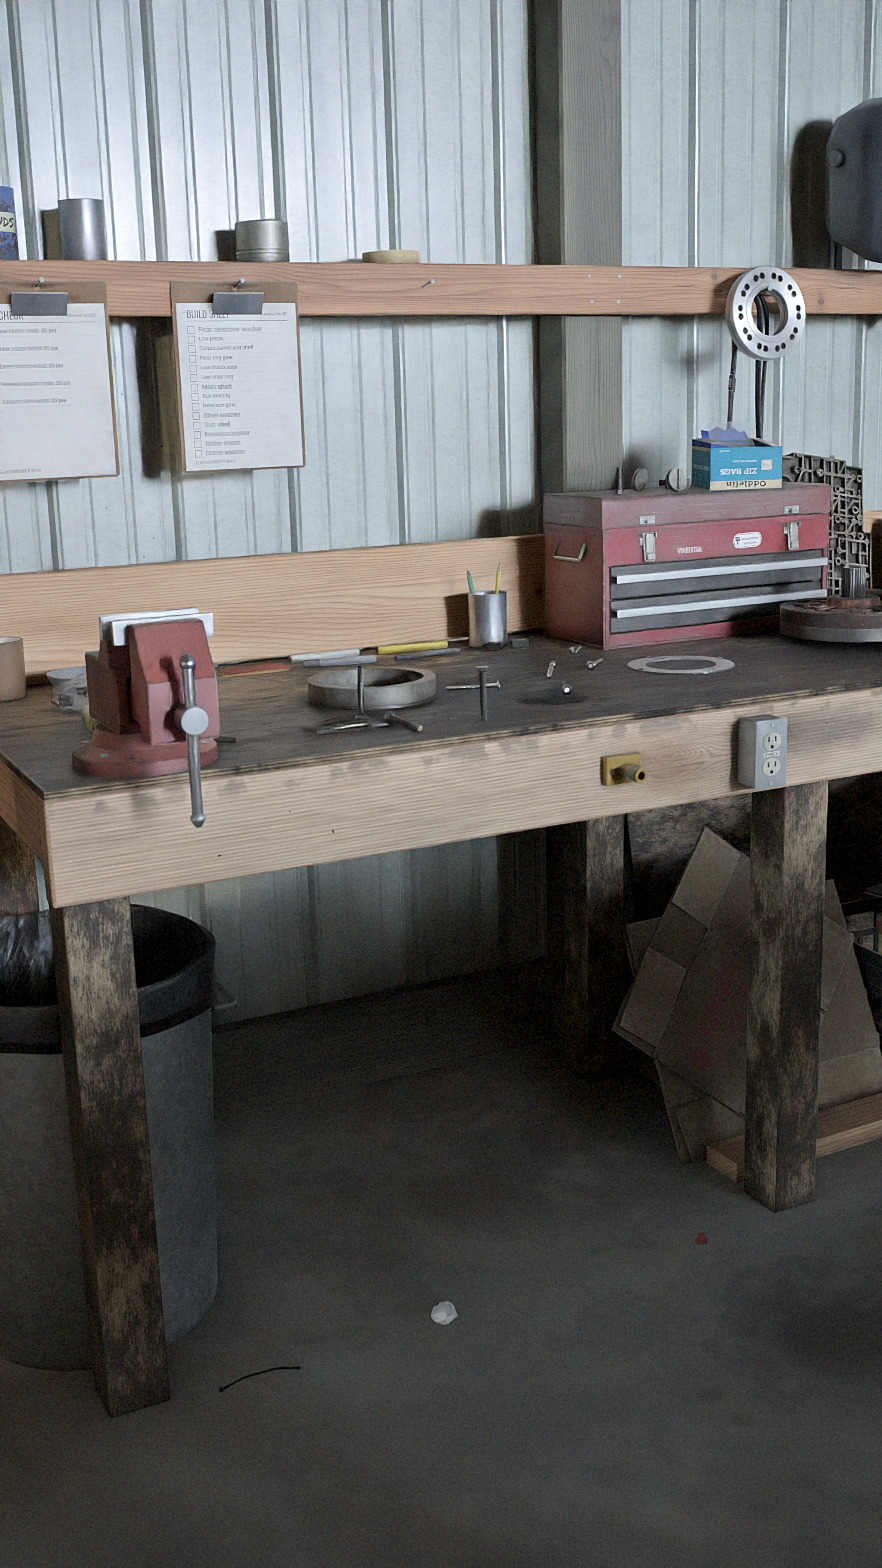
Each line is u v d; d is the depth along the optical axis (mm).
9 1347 2300
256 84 2763
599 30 2923
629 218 3145
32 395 2555
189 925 2457
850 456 3536
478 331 3045
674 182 3172
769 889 2564
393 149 2900
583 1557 1889
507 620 3045
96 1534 1953
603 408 3089
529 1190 2777
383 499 3027
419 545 2930
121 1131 2097
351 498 2997
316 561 2843
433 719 2278
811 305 3216
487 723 2238
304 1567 1887
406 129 2898
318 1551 1913
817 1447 2074
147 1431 2150
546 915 3393
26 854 2579
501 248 3038
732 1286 2457
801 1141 2664
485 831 2211
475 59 2931
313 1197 2776
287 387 2745
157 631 1883
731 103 3195
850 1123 2909
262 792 2047
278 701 2453
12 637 2570
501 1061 3323
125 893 1990
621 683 2517
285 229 2726
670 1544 1906
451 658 2812
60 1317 2261
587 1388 2215
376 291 2791
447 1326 2375
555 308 2956
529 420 3137
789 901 2543
